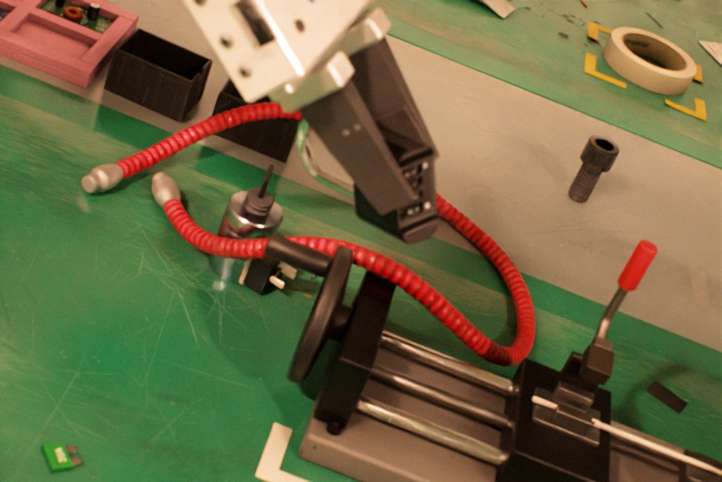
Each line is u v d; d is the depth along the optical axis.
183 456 0.768
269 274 0.900
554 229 1.124
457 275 1.016
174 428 0.784
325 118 0.592
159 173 0.963
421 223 0.630
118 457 0.751
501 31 1.423
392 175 0.603
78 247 0.889
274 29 0.544
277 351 0.872
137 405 0.789
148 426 0.778
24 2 1.097
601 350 0.802
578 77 1.394
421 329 0.945
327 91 0.578
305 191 1.039
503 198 1.137
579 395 0.824
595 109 1.344
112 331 0.833
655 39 1.492
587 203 1.181
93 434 0.758
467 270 1.026
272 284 0.921
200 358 0.841
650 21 1.600
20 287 0.837
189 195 0.981
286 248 0.789
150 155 0.975
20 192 0.915
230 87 1.080
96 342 0.820
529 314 0.981
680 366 1.019
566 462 0.792
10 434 0.737
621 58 1.431
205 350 0.849
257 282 0.907
